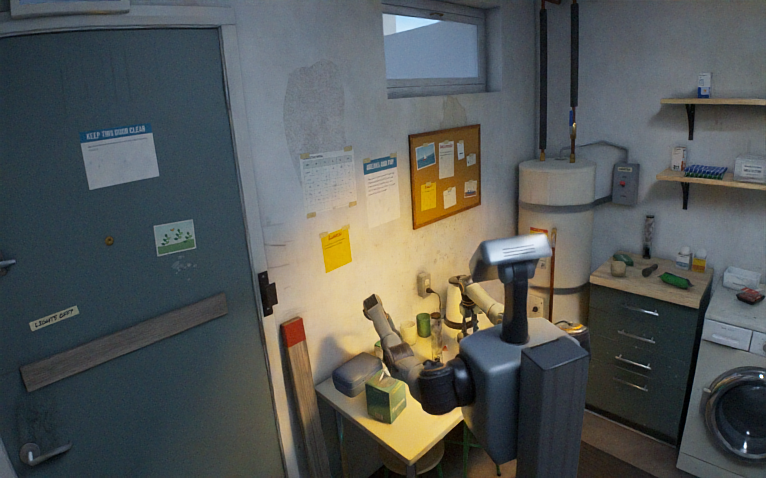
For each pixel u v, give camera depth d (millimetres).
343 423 2005
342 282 1879
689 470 2045
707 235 2260
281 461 1778
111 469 1284
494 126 2557
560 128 2788
